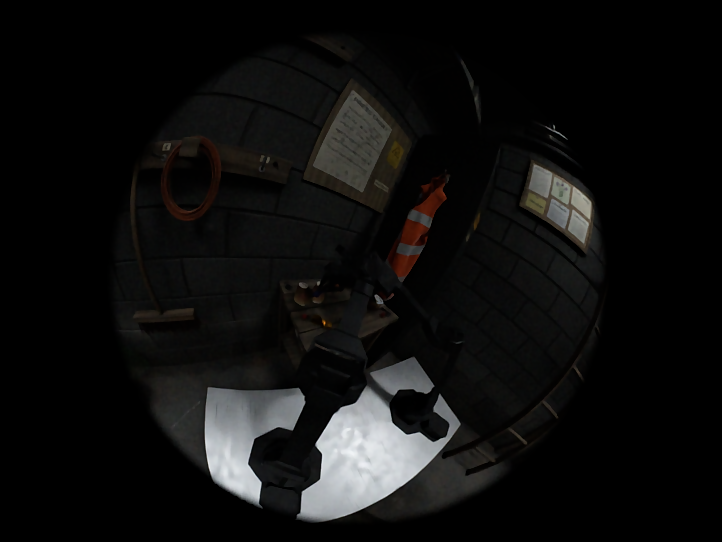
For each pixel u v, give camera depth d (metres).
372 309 0.710
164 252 0.212
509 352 0.562
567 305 0.262
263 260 0.538
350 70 0.186
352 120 0.367
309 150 0.386
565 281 0.285
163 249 0.206
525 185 0.412
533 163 0.303
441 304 0.980
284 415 0.273
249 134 0.230
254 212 0.411
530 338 0.462
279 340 0.838
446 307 0.950
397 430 0.321
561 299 0.306
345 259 0.426
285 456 0.101
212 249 0.360
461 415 0.716
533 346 0.431
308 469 0.106
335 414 0.335
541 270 0.430
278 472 0.082
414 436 0.300
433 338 0.306
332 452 0.216
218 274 0.419
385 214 0.855
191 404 0.252
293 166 0.394
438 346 0.301
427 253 0.676
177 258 0.265
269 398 0.298
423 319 0.351
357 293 0.296
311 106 0.265
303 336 0.436
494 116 0.351
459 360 0.840
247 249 0.463
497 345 0.641
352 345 0.217
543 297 0.417
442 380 0.312
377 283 0.420
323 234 0.668
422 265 0.701
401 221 0.774
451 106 0.392
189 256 0.302
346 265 0.420
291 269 0.663
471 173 0.445
